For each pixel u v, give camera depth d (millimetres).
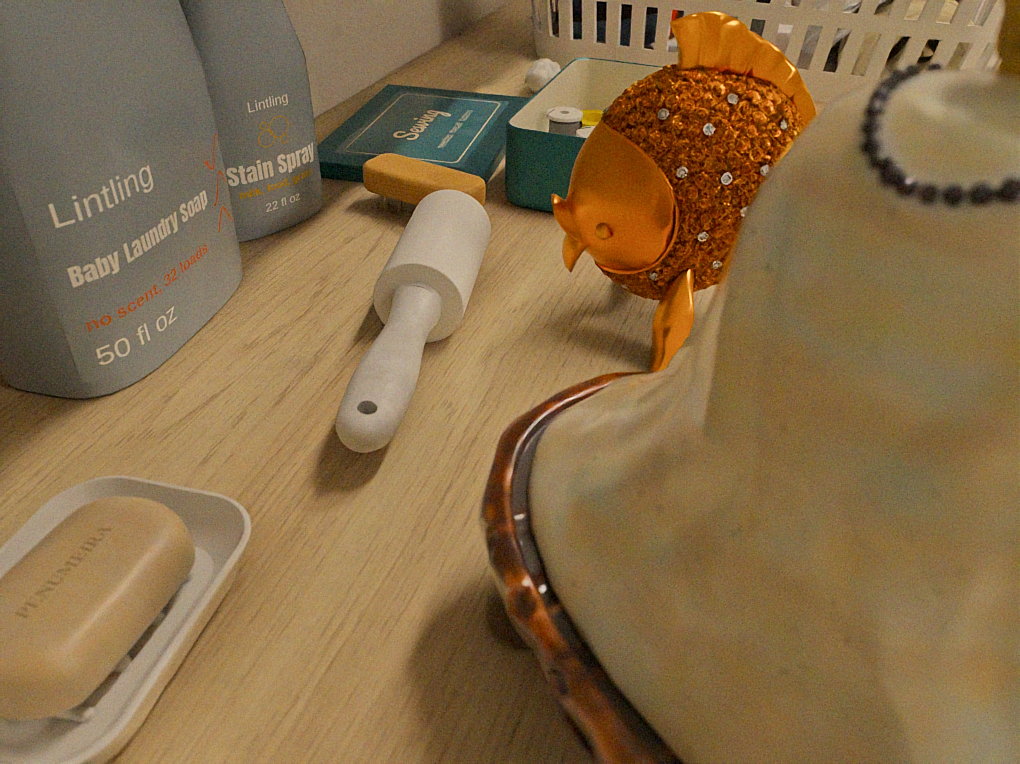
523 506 276
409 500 376
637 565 224
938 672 169
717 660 199
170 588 303
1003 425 144
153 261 429
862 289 158
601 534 237
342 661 308
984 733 170
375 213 615
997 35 174
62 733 276
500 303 516
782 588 186
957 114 153
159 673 275
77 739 274
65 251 381
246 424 416
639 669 217
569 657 226
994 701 169
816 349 166
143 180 410
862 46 850
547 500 265
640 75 735
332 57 789
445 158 667
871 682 174
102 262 398
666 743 208
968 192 143
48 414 418
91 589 282
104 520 308
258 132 539
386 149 680
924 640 168
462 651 312
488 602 311
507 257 565
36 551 299
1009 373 143
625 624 222
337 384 445
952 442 150
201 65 456
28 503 368
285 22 533
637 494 223
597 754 213
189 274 462
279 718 289
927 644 168
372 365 396
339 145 685
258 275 536
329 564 345
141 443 402
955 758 171
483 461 398
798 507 178
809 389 168
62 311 396
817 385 167
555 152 591
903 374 154
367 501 375
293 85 548
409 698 296
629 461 235
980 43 778
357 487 382
